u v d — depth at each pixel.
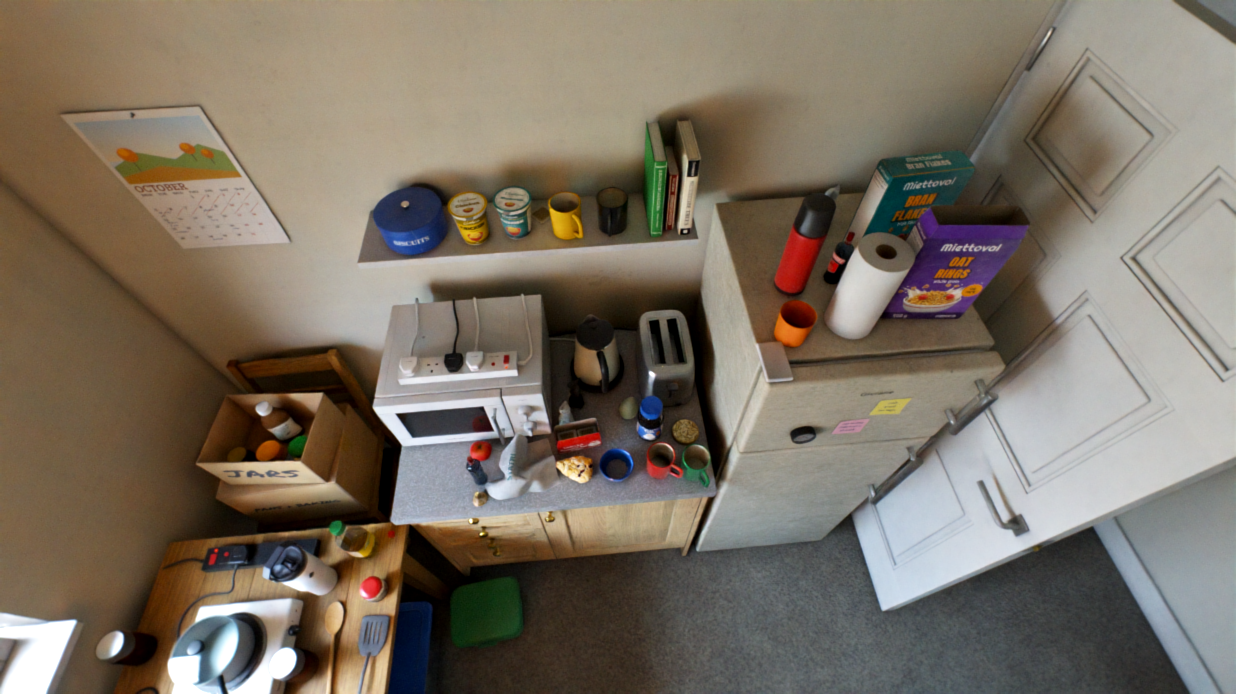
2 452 1.293
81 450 1.490
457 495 1.614
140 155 1.311
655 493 1.610
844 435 1.452
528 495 1.611
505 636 2.016
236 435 1.833
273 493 1.806
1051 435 1.342
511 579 2.122
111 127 1.249
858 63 1.284
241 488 1.796
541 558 2.205
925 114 1.414
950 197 1.225
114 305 1.628
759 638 2.191
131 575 1.615
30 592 1.331
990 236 1.079
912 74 1.319
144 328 1.731
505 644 2.189
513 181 1.473
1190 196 0.994
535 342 1.599
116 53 1.127
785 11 1.174
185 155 1.322
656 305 1.966
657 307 1.976
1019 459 1.458
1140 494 1.120
